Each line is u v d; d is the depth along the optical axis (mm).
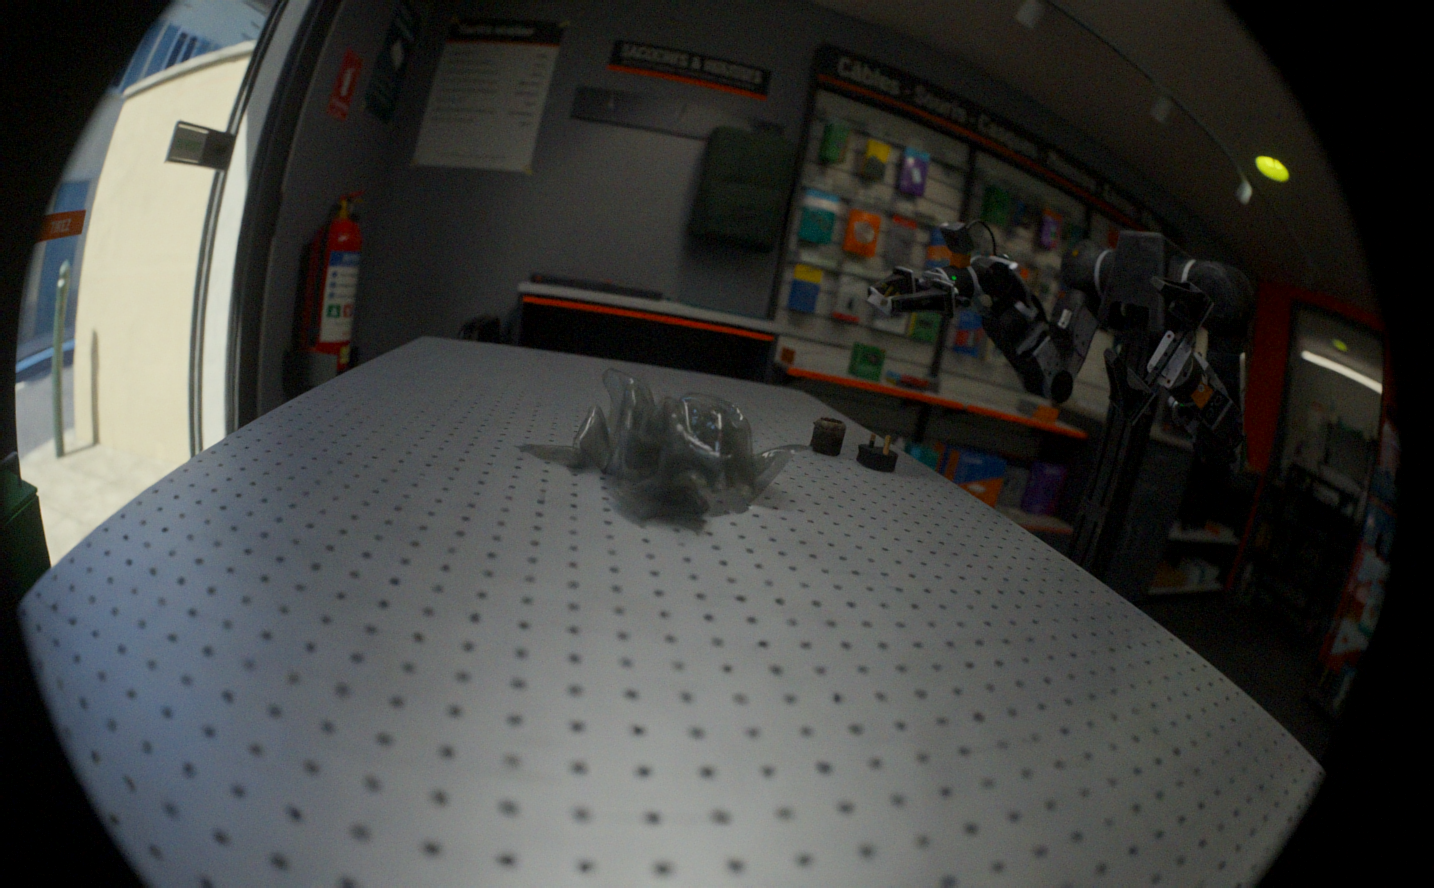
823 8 1790
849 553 481
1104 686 315
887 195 2025
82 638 144
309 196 1226
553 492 490
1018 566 516
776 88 1874
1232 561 2725
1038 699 299
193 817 111
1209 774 209
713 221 1818
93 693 123
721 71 1821
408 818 162
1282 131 908
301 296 1337
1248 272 2506
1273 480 2611
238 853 110
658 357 2087
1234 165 1431
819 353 1998
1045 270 2182
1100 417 2092
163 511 284
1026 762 242
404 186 1761
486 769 197
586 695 256
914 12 1634
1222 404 446
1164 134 1659
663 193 1934
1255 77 766
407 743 197
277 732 173
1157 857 159
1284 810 144
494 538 391
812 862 180
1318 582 2044
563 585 349
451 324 1937
